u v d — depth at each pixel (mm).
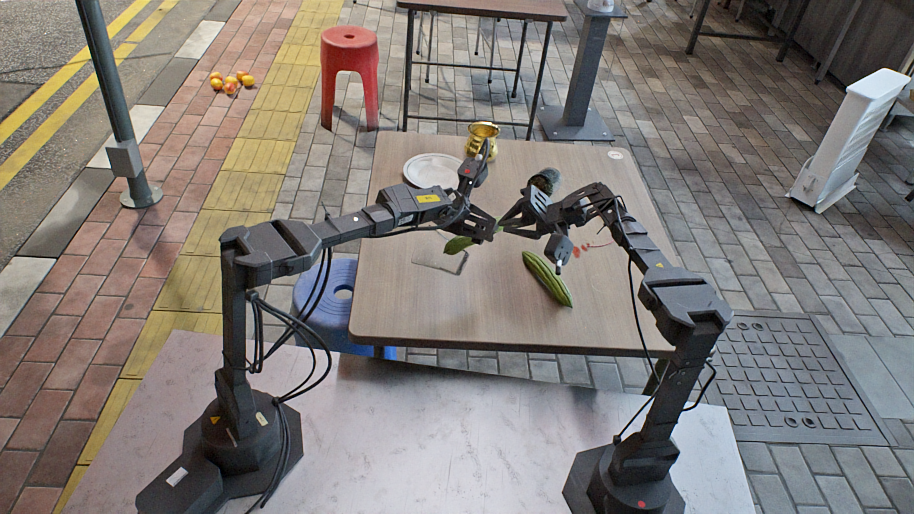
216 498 1031
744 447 1985
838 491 1896
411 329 1232
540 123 3511
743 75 4347
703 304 863
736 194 3140
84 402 1889
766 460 1956
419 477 1103
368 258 1382
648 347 1254
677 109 3830
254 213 2669
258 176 2875
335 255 2506
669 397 913
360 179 2936
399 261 1384
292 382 1233
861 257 2829
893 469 1974
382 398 1224
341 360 1286
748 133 3671
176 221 2578
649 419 957
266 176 2887
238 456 1035
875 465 1979
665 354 1258
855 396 2195
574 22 4855
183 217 2602
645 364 2219
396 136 1798
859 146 3020
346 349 1659
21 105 3155
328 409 1193
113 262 2361
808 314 2497
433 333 1229
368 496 1067
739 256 2750
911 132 3895
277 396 1097
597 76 4100
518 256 1435
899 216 3130
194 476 1010
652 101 3884
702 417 1260
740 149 3511
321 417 1178
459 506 1069
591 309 1323
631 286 1000
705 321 857
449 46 4256
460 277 1362
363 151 3125
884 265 2803
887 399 2193
